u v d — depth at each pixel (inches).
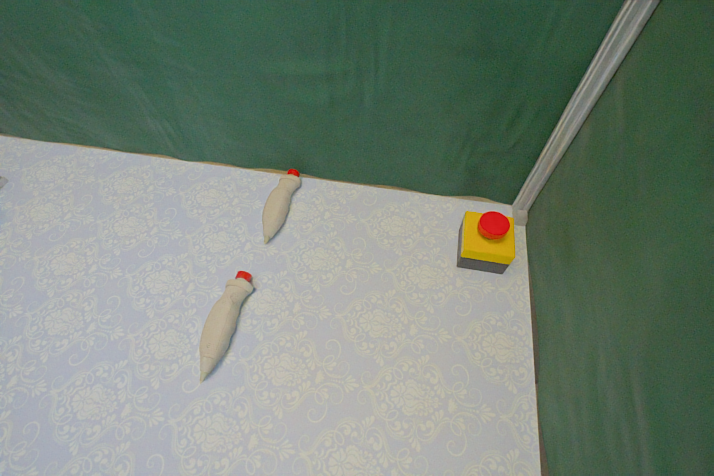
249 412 16.02
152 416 16.04
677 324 8.80
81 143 26.50
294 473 14.68
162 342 17.95
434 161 20.46
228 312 17.72
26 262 20.89
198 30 16.68
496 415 15.67
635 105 11.91
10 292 19.80
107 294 19.56
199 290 19.54
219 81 18.96
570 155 16.48
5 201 23.66
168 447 15.33
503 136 18.36
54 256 21.07
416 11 14.02
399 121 18.81
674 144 10.01
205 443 15.38
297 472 14.69
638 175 11.41
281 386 16.61
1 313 19.10
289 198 22.28
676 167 9.83
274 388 16.57
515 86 15.92
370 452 15.02
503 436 15.21
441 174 21.25
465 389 16.31
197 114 21.46
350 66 16.61
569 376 13.60
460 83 16.05
